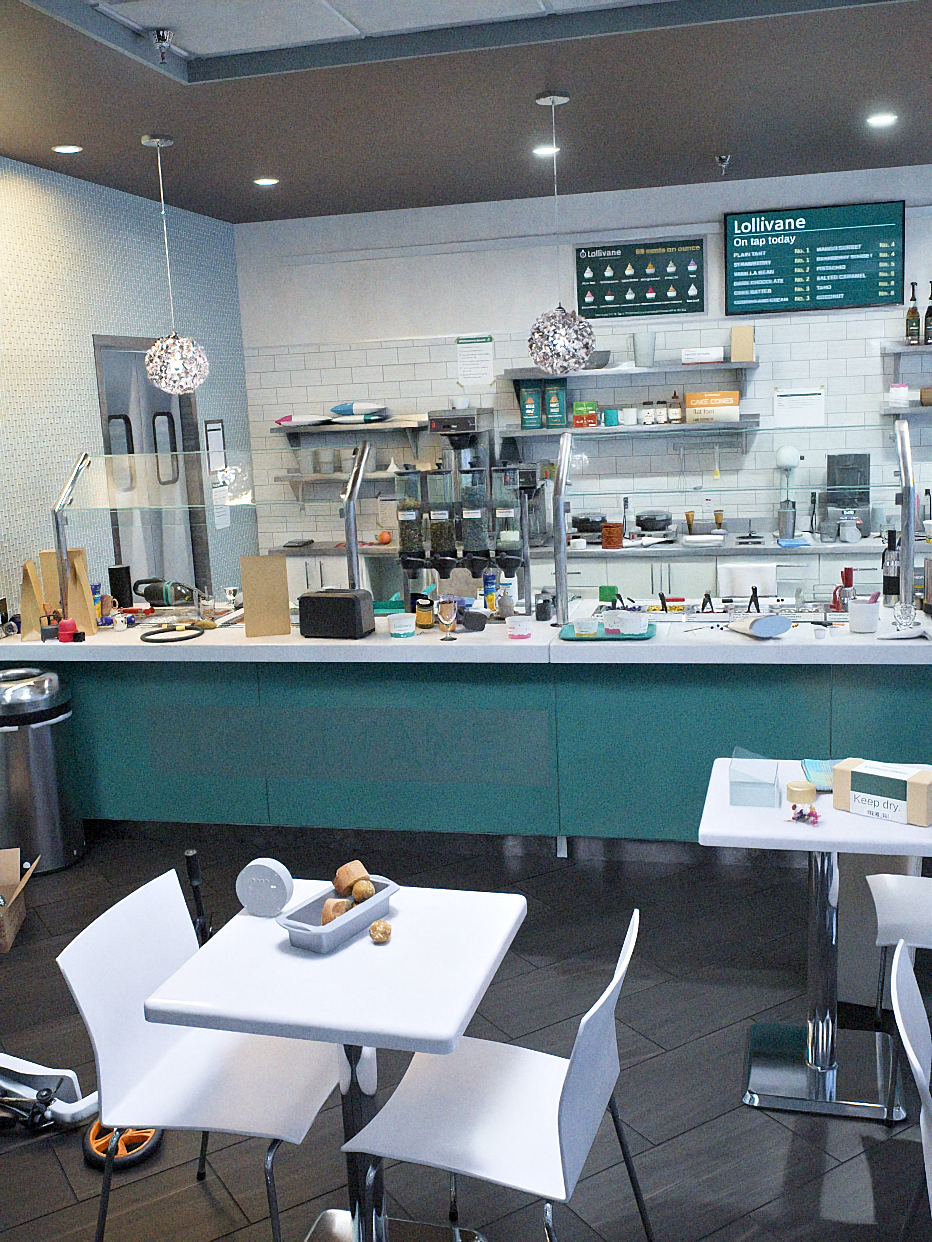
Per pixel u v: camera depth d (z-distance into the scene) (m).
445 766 4.738
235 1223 2.705
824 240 6.715
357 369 7.531
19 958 4.079
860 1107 2.975
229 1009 2.115
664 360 7.088
